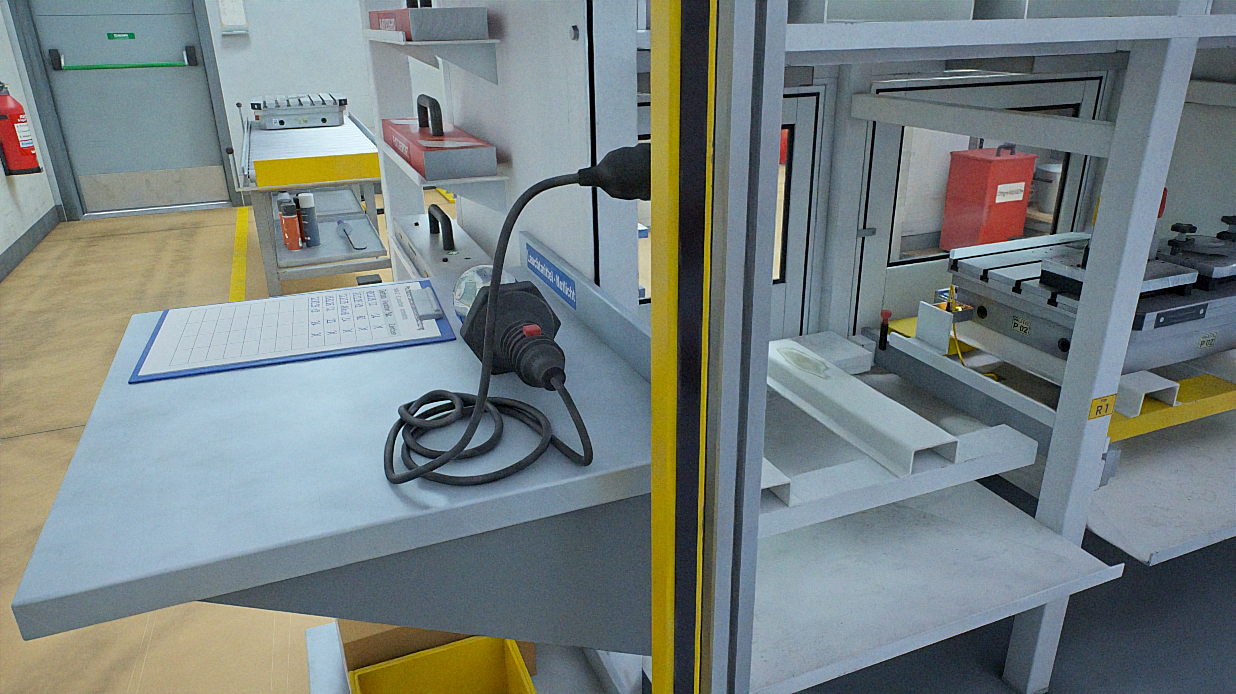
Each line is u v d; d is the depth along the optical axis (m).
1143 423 1.571
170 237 5.154
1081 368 1.364
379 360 0.851
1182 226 1.670
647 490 0.659
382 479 0.631
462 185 1.159
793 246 1.935
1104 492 1.597
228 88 5.707
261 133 4.338
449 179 1.140
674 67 0.472
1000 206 4.259
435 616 0.692
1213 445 1.765
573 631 0.756
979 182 4.237
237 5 5.558
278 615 1.861
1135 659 1.696
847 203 1.903
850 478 1.364
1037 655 1.560
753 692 1.101
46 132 5.393
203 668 1.712
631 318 0.811
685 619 0.624
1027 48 1.157
